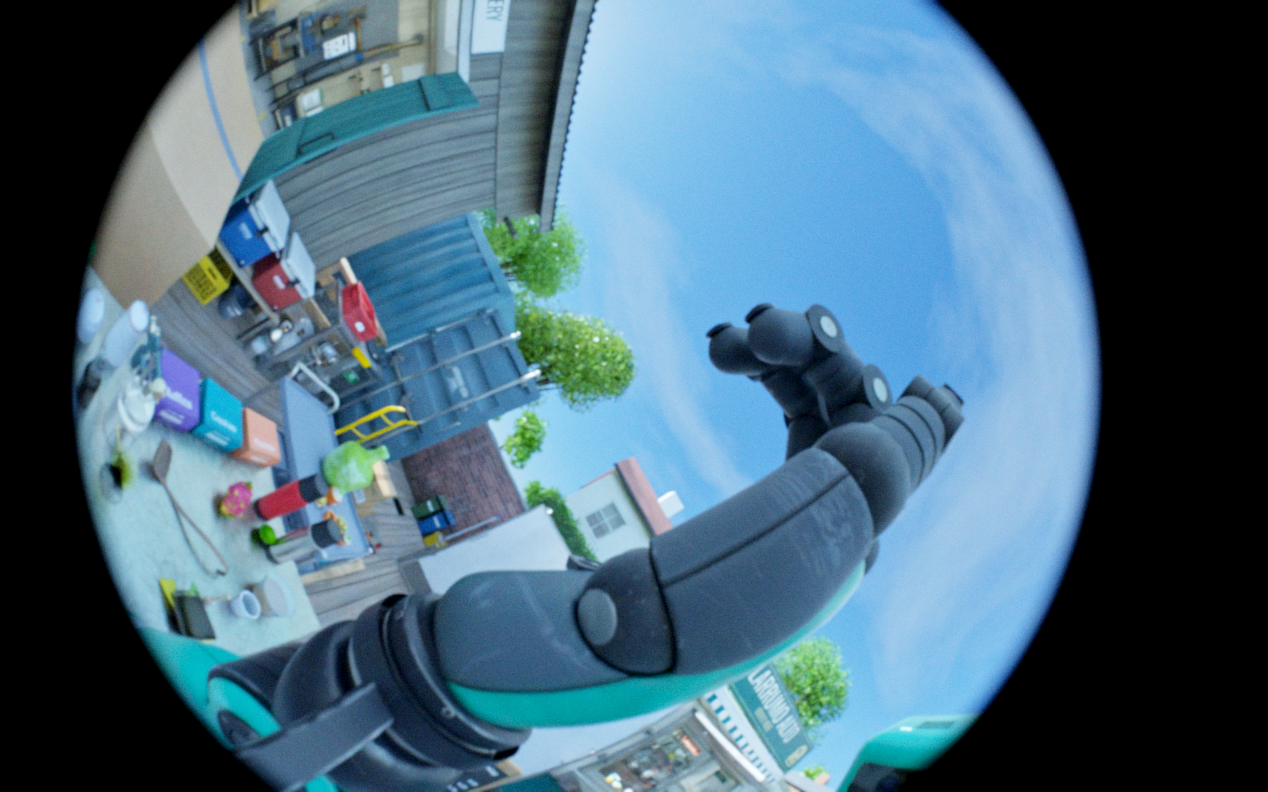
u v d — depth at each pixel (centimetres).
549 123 188.3
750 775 69.4
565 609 6.0
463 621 5.9
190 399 32.5
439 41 215.4
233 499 41.0
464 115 155.3
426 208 207.0
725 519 5.7
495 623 5.7
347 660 5.1
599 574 6.1
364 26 150.8
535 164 220.8
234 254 98.3
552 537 339.6
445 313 339.2
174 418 26.9
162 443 20.3
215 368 107.5
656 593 5.2
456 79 118.3
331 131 84.0
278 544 52.2
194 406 33.6
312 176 126.2
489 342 335.9
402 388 298.6
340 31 135.4
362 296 224.6
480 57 120.9
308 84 167.9
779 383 11.8
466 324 342.2
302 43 96.2
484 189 220.7
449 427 280.7
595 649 5.2
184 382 30.9
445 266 366.5
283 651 5.4
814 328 9.1
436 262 371.0
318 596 132.3
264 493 60.3
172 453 23.9
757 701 147.3
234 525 40.8
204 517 30.5
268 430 66.1
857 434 5.4
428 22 196.8
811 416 11.4
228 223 82.1
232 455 50.4
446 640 5.5
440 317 336.1
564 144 189.0
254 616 28.8
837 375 9.1
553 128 173.2
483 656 5.1
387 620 6.3
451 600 6.8
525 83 151.5
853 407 8.8
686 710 141.4
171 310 63.8
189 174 23.6
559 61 143.0
